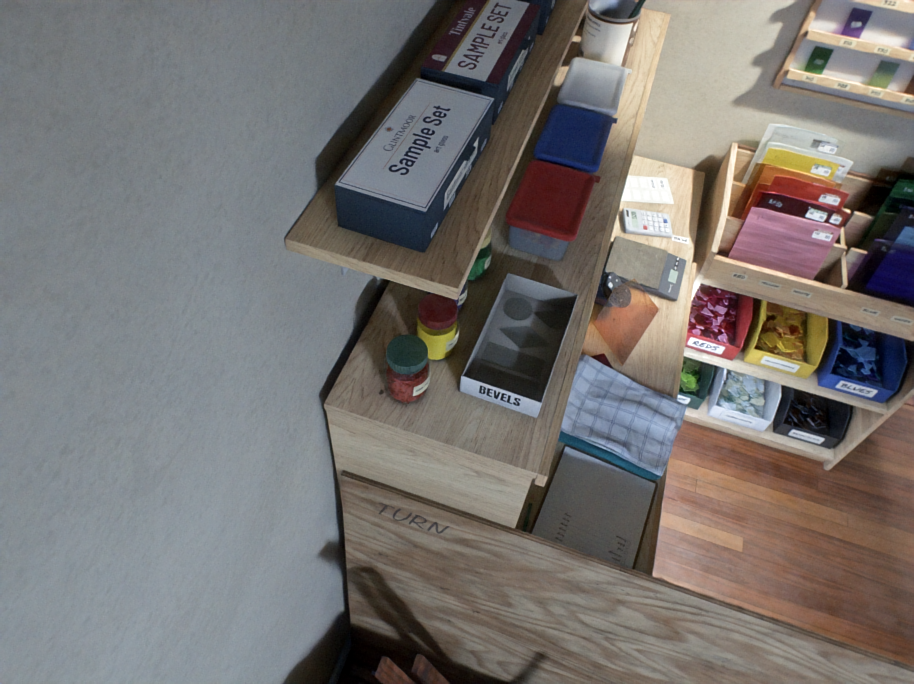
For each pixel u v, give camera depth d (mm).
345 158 858
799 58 1872
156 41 473
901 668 1049
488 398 1039
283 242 769
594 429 1559
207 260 622
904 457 2565
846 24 1772
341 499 1315
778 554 2293
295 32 656
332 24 728
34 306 435
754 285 1971
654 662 1321
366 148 773
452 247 770
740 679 1253
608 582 1156
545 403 1051
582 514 1444
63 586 554
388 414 1022
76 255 458
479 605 1399
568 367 1098
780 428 2470
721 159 2192
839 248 1946
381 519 1265
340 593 1686
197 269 610
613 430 1564
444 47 923
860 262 1958
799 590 2221
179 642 815
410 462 1091
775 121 2041
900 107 1883
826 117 1983
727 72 1978
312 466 1135
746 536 2327
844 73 1864
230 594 936
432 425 1014
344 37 766
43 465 488
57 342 465
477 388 1029
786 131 2021
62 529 531
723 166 2140
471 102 844
